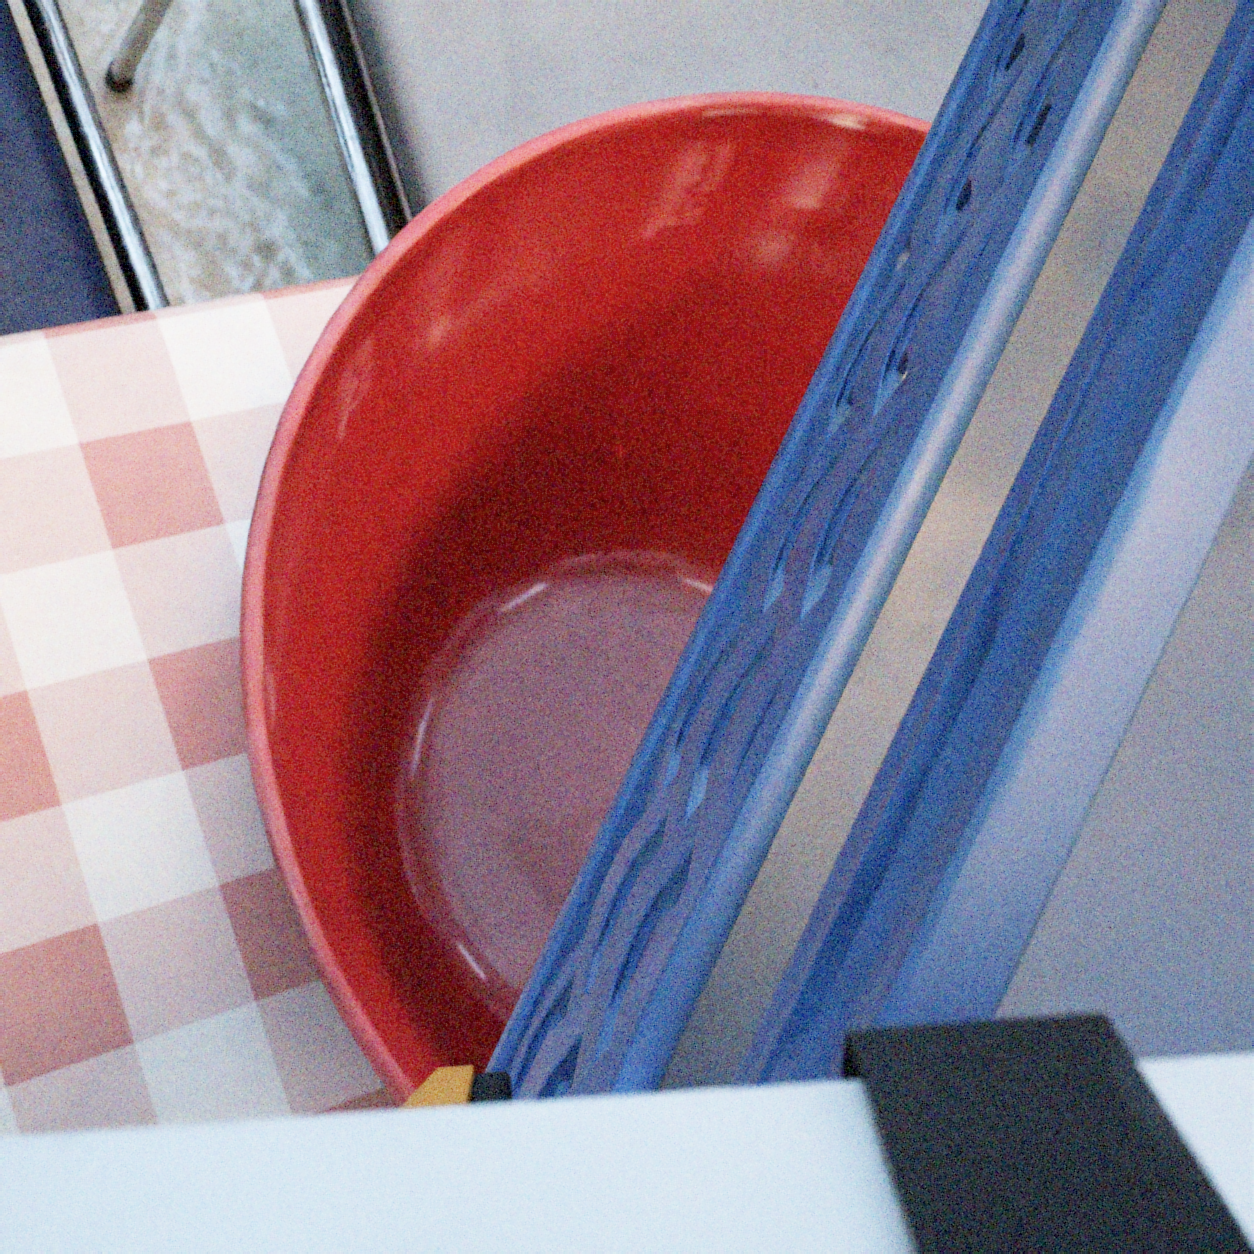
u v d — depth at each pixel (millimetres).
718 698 150
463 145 903
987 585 81
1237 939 182
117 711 479
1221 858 182
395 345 409
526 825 505
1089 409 79
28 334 503
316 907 391
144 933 465
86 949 459
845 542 124
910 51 1026
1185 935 182
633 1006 120
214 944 470
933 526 177
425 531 485
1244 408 67
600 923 158
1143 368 72
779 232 465
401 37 911
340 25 955
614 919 158
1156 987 181
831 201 457
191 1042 461
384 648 487
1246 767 182
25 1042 447
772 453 526
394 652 491
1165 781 181
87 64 1353
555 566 527
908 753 81
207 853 476
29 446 492
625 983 137
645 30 964
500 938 492
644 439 517
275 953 475
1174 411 67
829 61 1002
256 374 521
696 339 493
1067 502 72
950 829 69
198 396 513
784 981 84
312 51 924
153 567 494
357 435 418
